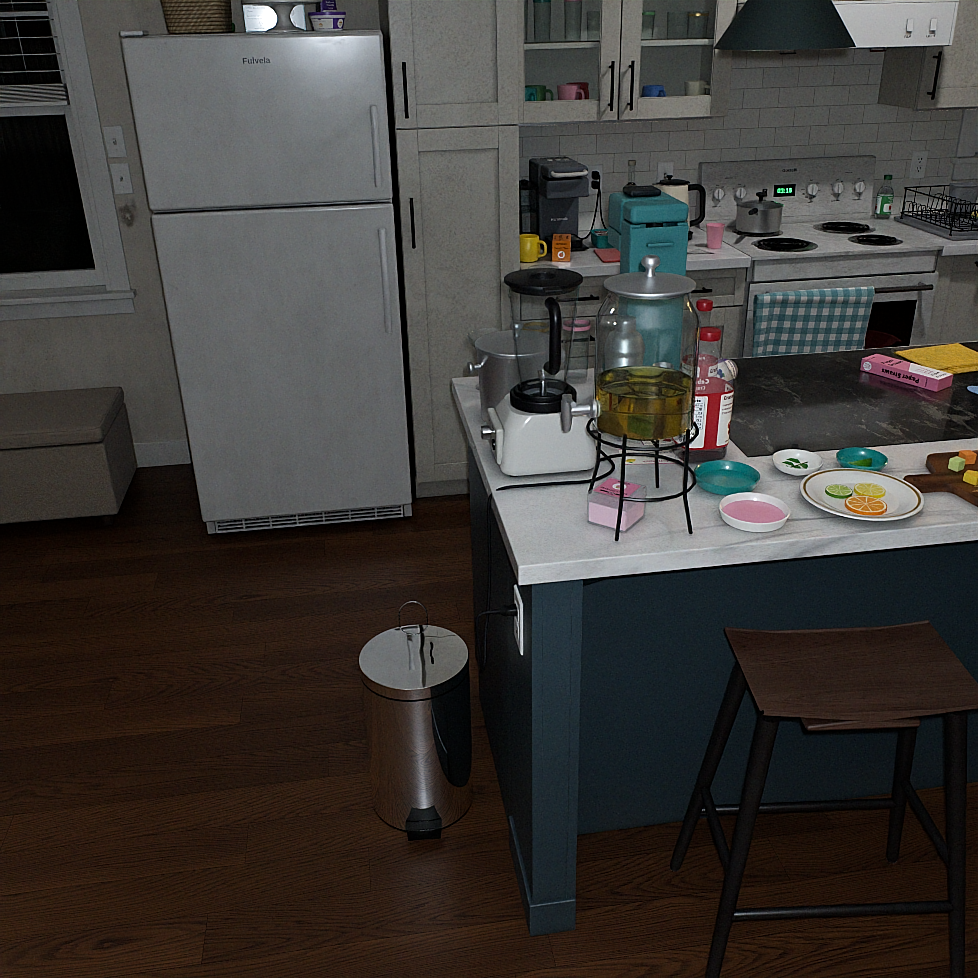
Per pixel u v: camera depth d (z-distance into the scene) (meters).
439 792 2.248
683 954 1.981
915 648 1.802
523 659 1.833
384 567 3.409
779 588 2.057
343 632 3.051
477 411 2.228
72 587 3.332
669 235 2.126
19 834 2.315
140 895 2.145
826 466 1.919
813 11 1.665
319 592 3.269
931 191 4.240
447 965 1.970
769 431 2.080
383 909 2.097
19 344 3.940
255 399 3.345
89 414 3.632
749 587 2.044
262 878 2.180
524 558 1.618
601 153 3.958
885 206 4.135
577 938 2.021
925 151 4.155
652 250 2.135
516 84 3.214
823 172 4.069
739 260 3.575
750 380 2.371
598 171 3.982
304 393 3.362
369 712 2.198
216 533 3.663
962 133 4.140
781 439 2.040
